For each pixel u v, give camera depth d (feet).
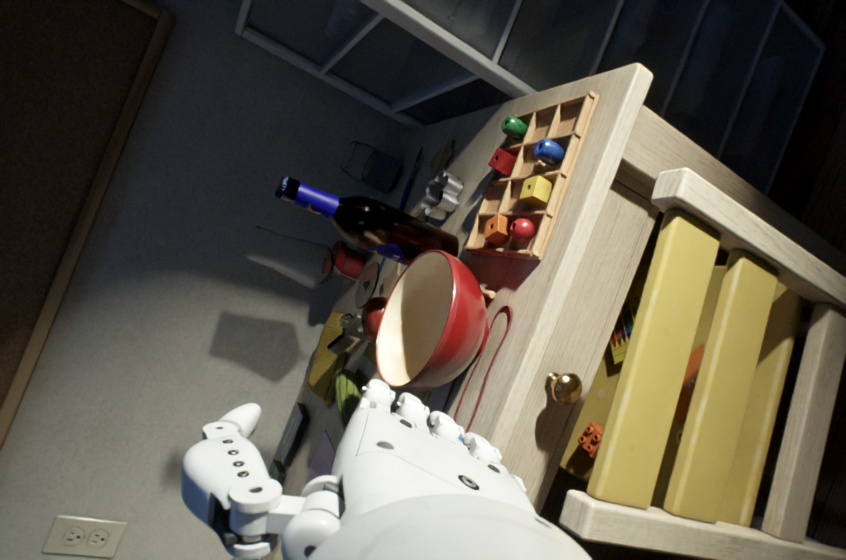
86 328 2.870
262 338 3.280
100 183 2.733
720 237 1.375
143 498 3.130
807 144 2.840
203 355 3.148
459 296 1.527
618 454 1.228
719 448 1.405
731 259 1.442
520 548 0.278
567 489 3.423
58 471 2.921
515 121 1.898
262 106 3.071
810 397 1.598
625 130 1.553
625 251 1.793
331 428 2.617
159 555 3.220
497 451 0.842
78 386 2.897
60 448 2.907
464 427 1.661
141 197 2.884
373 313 2.202
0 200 2.592
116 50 2.695
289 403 3.418
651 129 1.680
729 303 1.407
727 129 2.718
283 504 0.491
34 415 2.832
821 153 2.758
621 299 1.828
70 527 2.974
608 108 1.591
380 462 0.508
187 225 3.002
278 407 3.391
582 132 1.637
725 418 1.412
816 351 1.625
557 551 0.292
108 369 2.946
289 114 3.141
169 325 3.044
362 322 2.265
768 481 2.437
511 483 0.644
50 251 2.709
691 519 1.378
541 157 1.658
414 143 3.033
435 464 0.563
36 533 2.924
